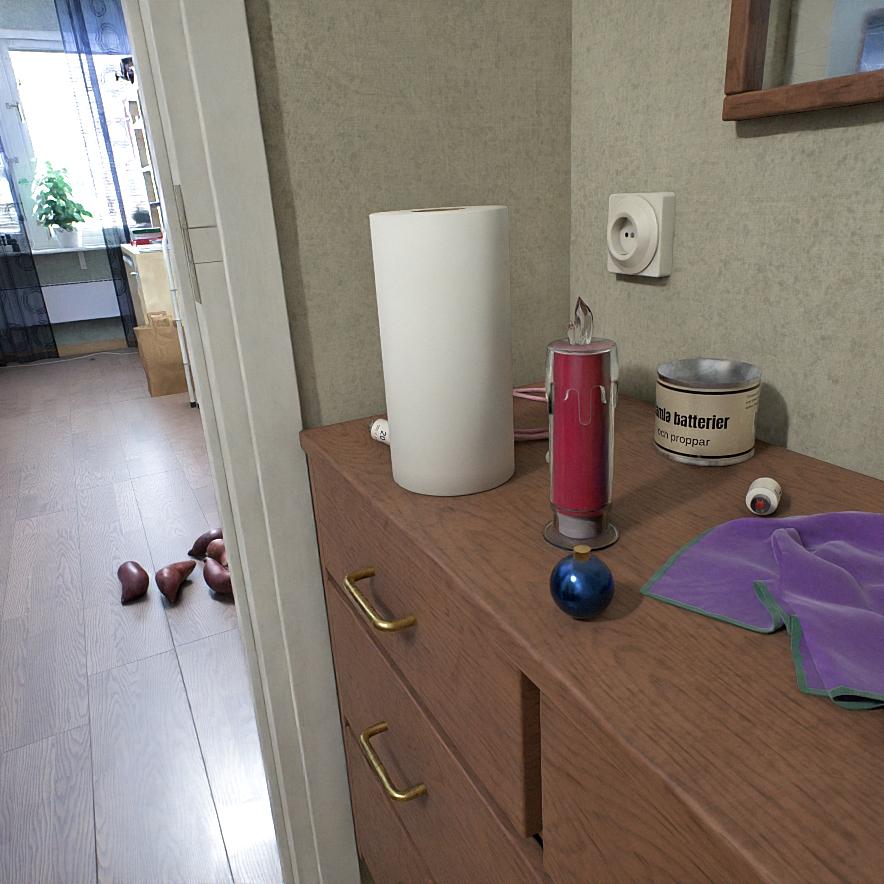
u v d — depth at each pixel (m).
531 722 0.441
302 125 0.716
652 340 0.804
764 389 0.683
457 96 0.781
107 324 5.298
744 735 0.330
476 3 0.762
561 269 0.904
